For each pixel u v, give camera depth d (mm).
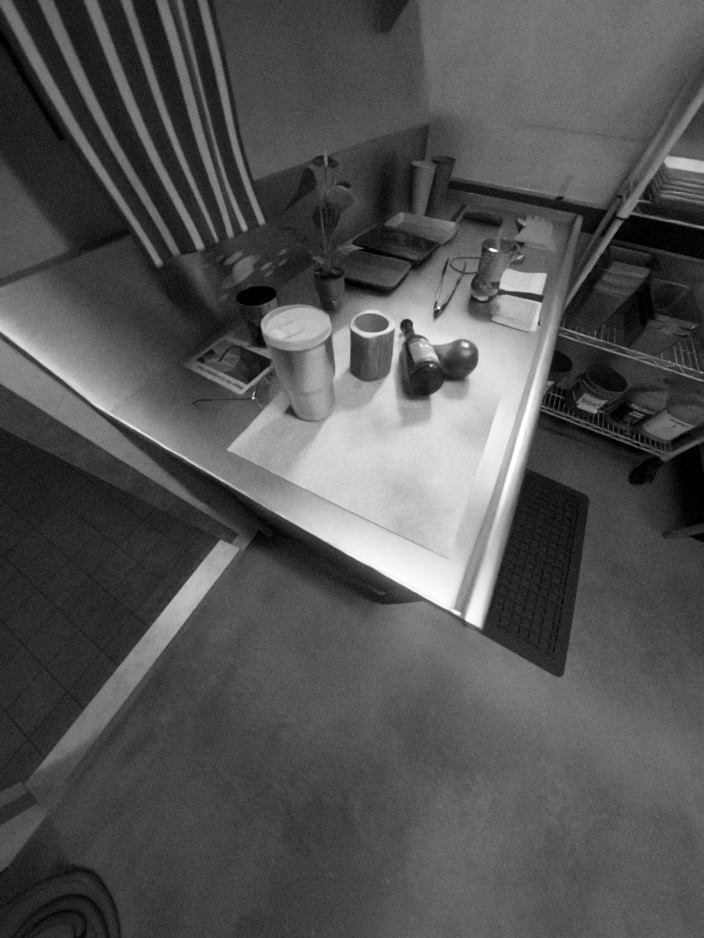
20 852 716
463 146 982
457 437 432
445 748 856
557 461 1449
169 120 257
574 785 810
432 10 738
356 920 673
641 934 661
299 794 796
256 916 673
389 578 301
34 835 734
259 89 458
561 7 686
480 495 384
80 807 767
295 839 747
